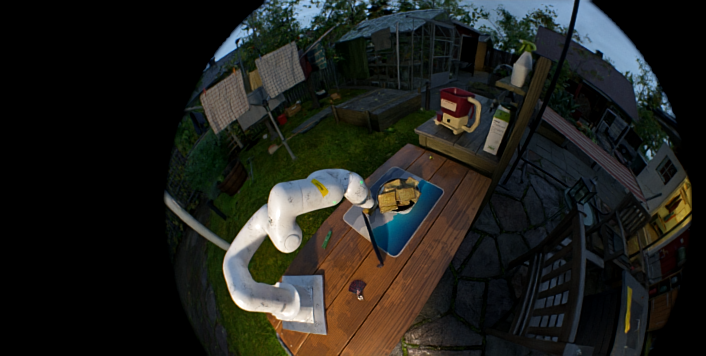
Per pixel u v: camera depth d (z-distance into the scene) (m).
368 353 0.342
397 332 0.390
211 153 1.208
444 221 0.600
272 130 2.283
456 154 0.819
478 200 0.660
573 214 0.566
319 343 0.330
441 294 1.145
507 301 1.108
